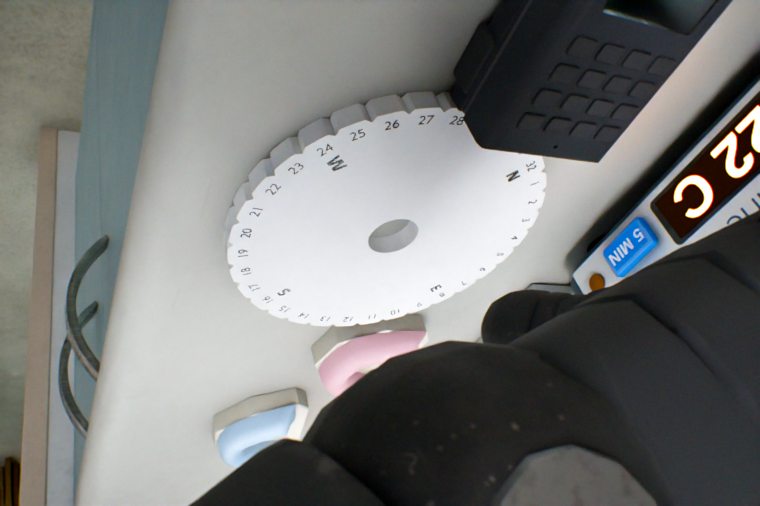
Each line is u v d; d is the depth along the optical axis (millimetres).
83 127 1021
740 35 269
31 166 1292
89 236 790
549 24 195
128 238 280
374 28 216
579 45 197
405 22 218
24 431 856
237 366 367
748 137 273
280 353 370
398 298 338
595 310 54
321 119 240
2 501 2164
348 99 237
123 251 290
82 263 545
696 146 295
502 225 312
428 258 316
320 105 236
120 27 568
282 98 228
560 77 205
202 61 210
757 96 271
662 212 309
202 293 304
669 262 62
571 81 209
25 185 1324
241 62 212
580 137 233
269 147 245
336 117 238
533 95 209
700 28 207
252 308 326
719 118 289
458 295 375
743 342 51
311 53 217
